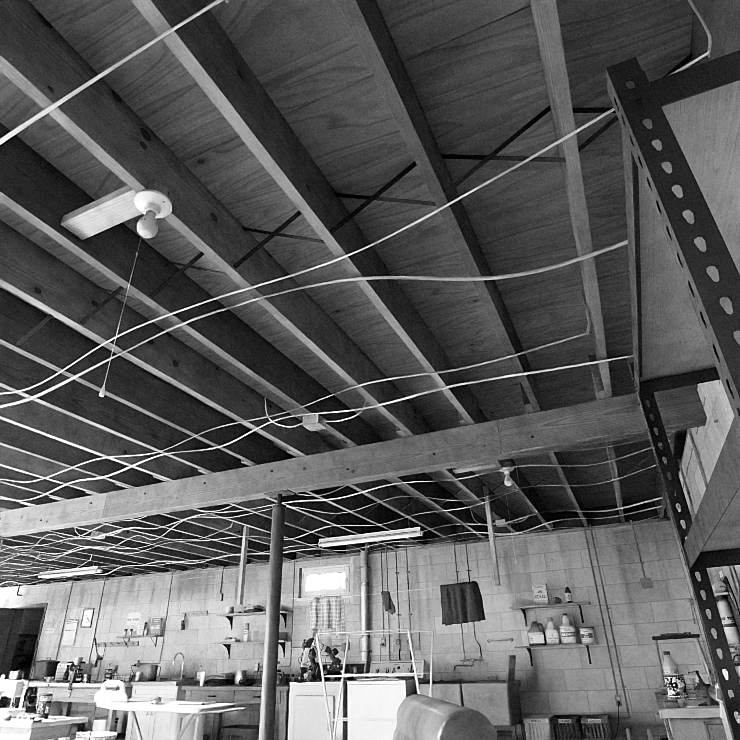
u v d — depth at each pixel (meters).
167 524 5.607
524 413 3.765
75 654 8.423
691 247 0.534
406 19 1.407
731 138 0.714
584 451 4.522
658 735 5.048
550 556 6.169
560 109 1.398
